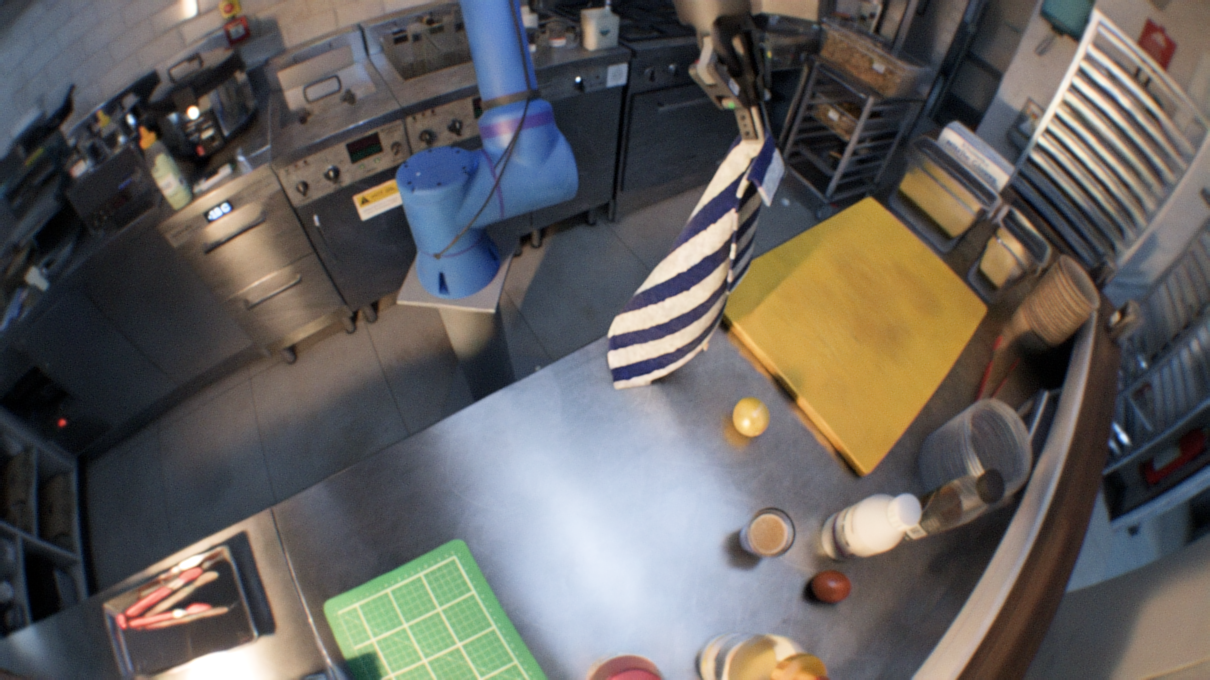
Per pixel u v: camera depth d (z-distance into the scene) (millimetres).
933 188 815
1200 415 712
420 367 1652
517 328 1777
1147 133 751
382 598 452
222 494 1266
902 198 911
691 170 2140
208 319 1264
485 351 1203
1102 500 1294
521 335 1759
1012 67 1292
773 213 2286
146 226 878
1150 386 935
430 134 1225
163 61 907
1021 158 1214
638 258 2026
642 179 1959
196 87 802
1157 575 407
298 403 1520
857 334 697
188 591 397
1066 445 426
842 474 576
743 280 749
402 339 1718
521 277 1928
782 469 581
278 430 1447
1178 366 860
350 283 1473
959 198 765
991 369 693
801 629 453
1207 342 658
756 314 708
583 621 462
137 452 1276
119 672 270
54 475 944
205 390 1499
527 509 538
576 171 879
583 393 636
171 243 896
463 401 1570
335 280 1421
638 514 542
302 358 1634
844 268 786
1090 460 407
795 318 708
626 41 1434
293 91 1206
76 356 882
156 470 1255
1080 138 1053
